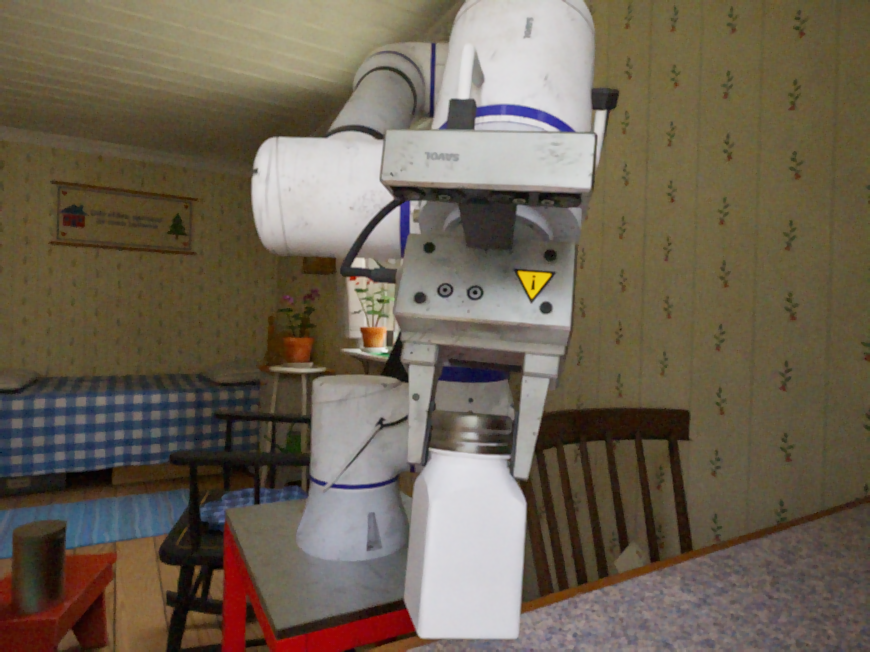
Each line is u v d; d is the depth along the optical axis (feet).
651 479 4.186
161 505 9.000
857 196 3.049
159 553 4.203
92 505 8.905
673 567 1.763
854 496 3.032
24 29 7.222
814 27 3.256
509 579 0.778
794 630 1.412
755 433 3.511
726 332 3.693
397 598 2.515
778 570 1.760
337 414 2.957
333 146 1.426
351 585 2.624
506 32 1.038
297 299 12.568
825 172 3.190
